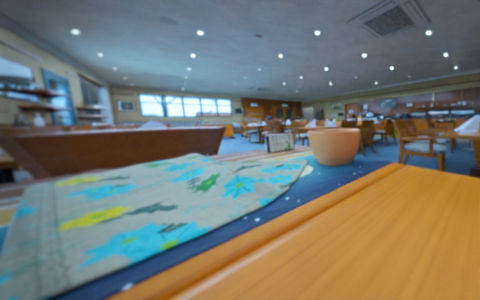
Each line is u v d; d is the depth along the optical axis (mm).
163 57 3757
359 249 122
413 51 3687
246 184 211
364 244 127
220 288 95
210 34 2805
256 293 92
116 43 3058
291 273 104
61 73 3487
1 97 2167
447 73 5594
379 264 109
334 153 320
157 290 97
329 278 100
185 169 300
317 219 162
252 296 91
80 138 443
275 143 500
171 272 107
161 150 569
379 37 2979
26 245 127
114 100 6396
